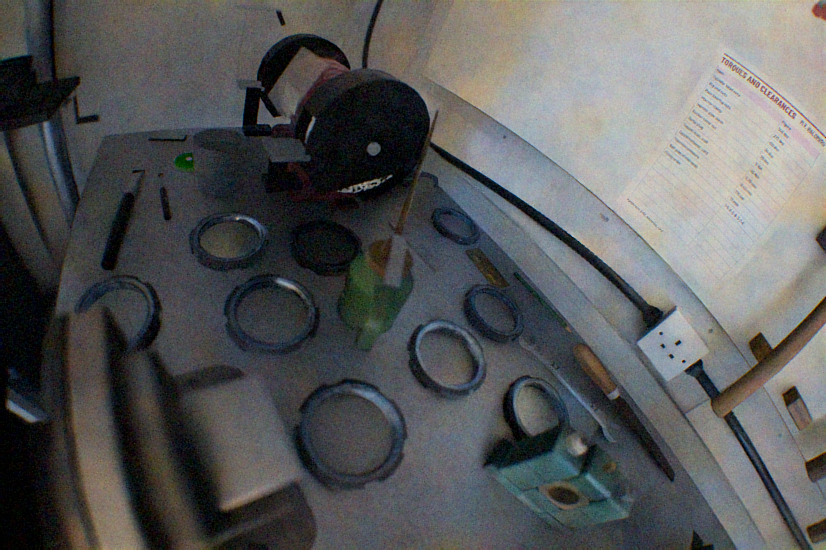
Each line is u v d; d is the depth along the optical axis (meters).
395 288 0.278
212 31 0.639
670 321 0.334
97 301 0.200
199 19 0.585
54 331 0.069
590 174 0.413
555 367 0.370
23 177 0.450
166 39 0.566
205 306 0.258
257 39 0.743
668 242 0.336
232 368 0.216
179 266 0.274
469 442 0.262
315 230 0.402
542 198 0.508
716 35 0.206
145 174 0.341
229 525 0.100
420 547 0.175
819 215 0.151
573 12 0.356
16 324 0.454
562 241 0.493
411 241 0.457
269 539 0.136
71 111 0.483
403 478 0.217
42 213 0.567
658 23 0.264
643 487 0.266
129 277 0.225
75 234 0.226
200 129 0.478
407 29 0.619
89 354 0.075
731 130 0.234
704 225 0.291
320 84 0.332
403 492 0.208
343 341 0.298
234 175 0.370
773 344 0.214
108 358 0.080
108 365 0.078
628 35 0.306
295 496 0.166
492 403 0.306
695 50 0.239
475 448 0.259
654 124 0.319
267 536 0.137
